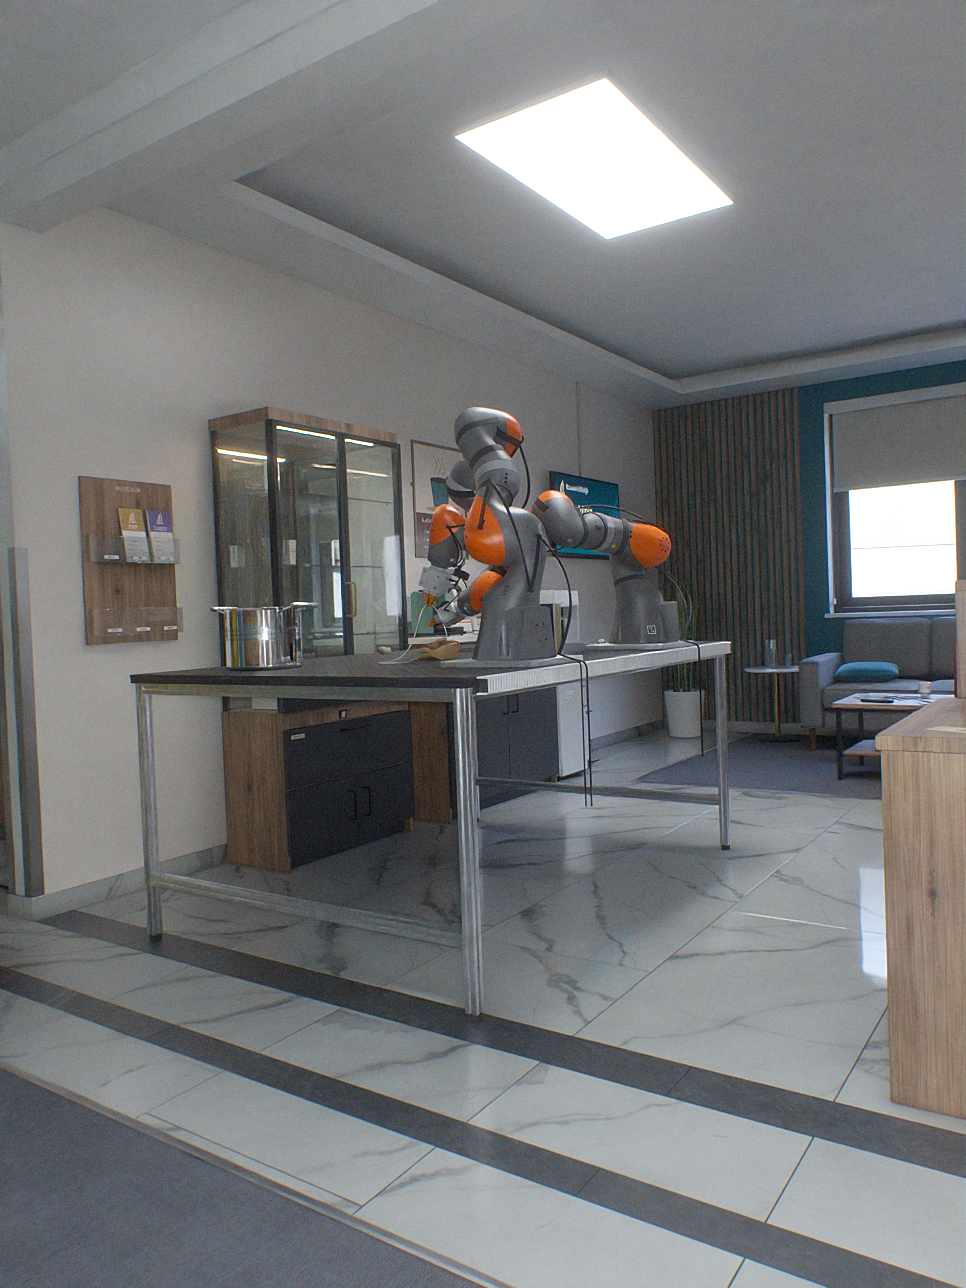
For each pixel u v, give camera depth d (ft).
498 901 10.823
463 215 13.509
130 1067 7.098
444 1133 6.034
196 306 12.811
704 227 14.272
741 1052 6.964
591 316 18.437
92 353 11.498
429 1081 6.714
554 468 20.807
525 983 8.414
